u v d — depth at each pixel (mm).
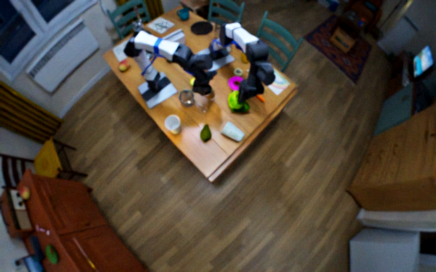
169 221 1489
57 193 894
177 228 1474
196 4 1624
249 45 575
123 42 1169
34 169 1168
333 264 1368
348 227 1498
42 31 899
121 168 1610
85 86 1795
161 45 623
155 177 1606
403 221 881
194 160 926
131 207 1502
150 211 1505
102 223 1171
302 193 1614
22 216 541
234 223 1512
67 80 1507
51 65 1144
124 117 1776
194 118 997
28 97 1126
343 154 1754
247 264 1390
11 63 761
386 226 1116
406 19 1574
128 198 1527
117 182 1565
